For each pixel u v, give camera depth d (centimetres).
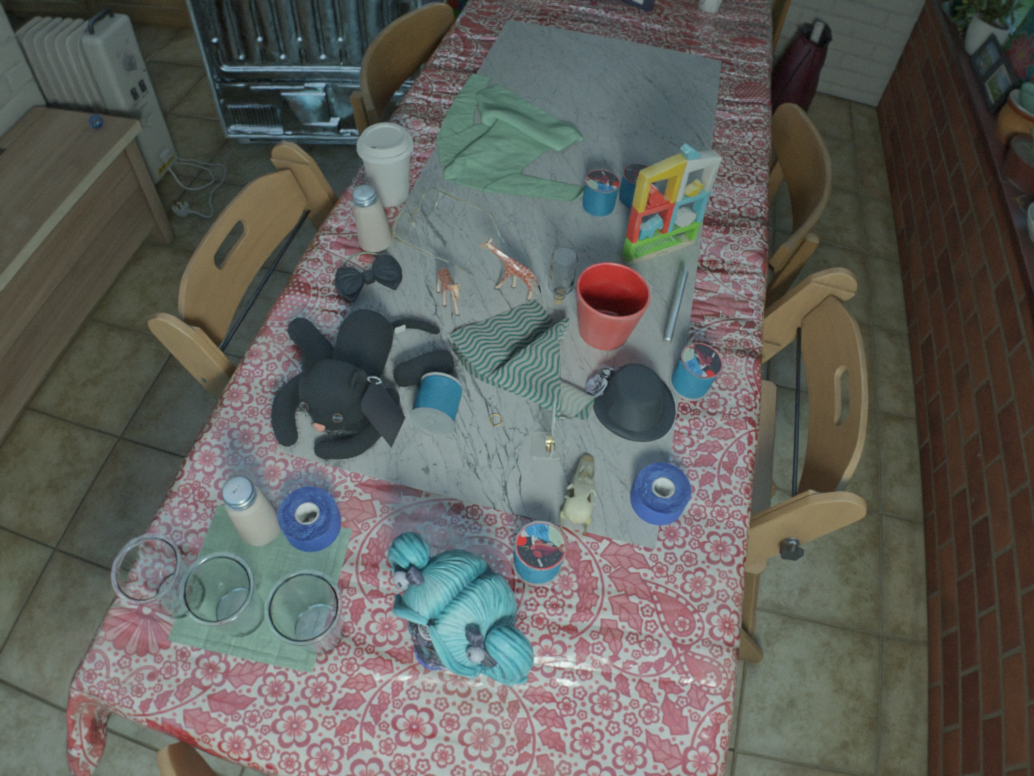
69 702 74.2
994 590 135.6
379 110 148.2
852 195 247.9
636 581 85.4
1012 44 184.0
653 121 138.9
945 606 153.1
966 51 200.4
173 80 268.3
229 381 98.7
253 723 72.7
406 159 113.6
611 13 164.7
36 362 169.2
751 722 145.2
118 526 161.9
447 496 90.4
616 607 83.4
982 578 141.1
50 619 147.7
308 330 99.3
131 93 194.0
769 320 123.9
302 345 99.0
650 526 89.5
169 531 84.9
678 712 76.5
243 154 241.9
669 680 78.6
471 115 136.1
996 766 116.8
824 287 114.2
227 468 90.7
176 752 70.3
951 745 133.7
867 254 230.3
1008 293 156.0
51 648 144.0
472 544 87.0
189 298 105.9
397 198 119.2
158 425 178.5
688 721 75.8
